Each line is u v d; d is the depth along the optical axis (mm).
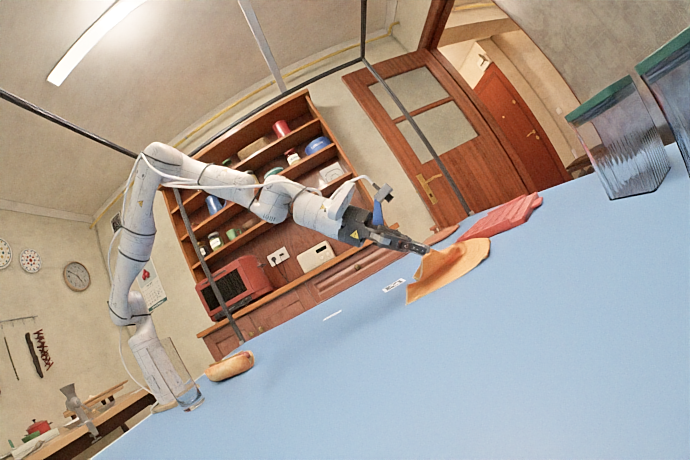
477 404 124
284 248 1760
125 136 1399
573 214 291
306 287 1326
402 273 729
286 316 1317
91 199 1609
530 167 3077
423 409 149
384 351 287
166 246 1802
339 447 147
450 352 204
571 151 2244
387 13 1669
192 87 1471
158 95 1318
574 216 283
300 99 1651
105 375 1236
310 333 603
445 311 299
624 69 232
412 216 1790
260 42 774
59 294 1130
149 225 468
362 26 913
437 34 1529
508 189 1560
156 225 1818
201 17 988
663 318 61
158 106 1405
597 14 208
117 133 1313
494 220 562
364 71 1623
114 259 1803
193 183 512
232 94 1806
